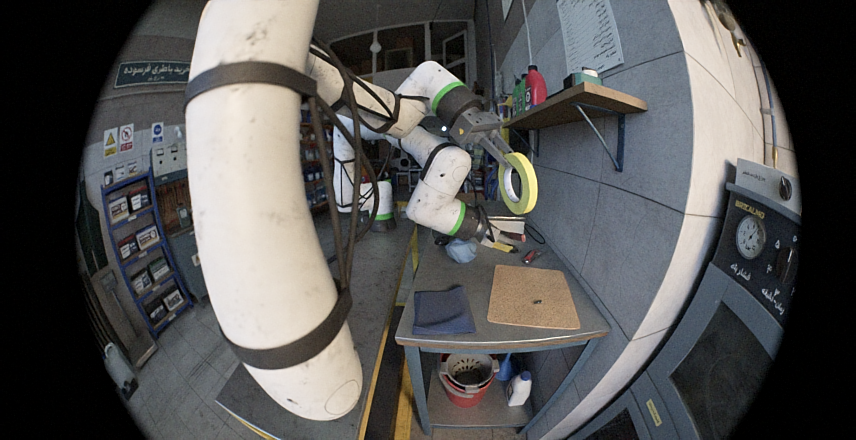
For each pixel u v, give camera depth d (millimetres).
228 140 76
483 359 759
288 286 115
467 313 462
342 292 177
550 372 640
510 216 878
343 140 702
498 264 699
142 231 627
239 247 90
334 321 149
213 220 80
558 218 745
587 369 421
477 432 714
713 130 132
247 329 94
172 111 853
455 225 561
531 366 846
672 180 221
